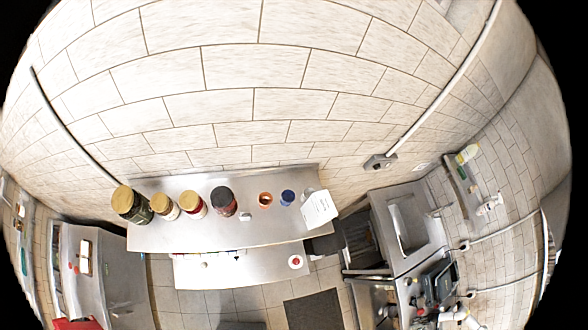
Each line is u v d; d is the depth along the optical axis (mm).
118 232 1217
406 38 249
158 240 466
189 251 475
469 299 606
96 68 164
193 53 237
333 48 280
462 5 131
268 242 538
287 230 568
